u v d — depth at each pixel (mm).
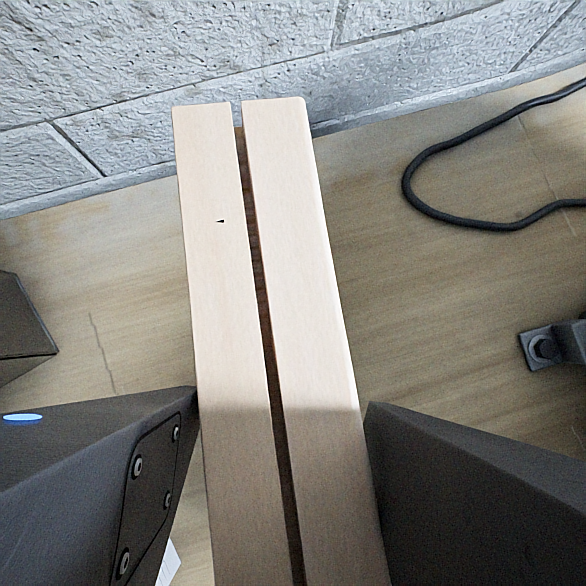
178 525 298
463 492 55
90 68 260
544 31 379
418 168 336
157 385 309
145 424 60
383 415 96
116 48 250
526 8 337
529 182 337
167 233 323
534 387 317
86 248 320
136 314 315
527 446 63
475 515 51
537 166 339
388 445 90
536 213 328
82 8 221
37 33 229
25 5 215
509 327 322
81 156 360
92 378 309
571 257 331
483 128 335
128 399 76
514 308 324
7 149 317
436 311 322
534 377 318
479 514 51
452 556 57
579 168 340
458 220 325
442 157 338
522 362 319
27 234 320
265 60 300
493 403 315
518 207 334
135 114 319
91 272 318
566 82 348
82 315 314
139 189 327
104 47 247
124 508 54
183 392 93
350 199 331
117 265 319
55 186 394
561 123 344
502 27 348
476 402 315
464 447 58
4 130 305
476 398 315
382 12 285
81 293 316
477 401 315
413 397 314
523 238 331
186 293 318
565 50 426
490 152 339
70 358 310
